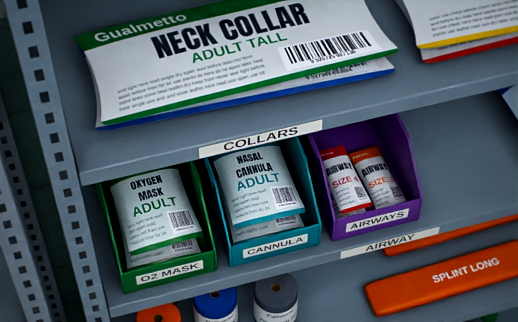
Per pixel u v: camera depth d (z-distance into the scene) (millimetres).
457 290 2046
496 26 1472
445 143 1840
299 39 1448
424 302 2036
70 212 1421
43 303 1575
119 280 1675
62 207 1407
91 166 1372
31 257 1476
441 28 1469
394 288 2045
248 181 1701
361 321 2028
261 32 1453
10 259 1464
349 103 1436
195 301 1930
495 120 1871
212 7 1493
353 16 1481
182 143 1394
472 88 1470
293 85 1436
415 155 1825
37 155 1960
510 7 1488
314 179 1734
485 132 1855
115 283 1672
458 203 1765
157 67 1418
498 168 1808
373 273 2091
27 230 2042
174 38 1448
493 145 1838
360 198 1709
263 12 1479
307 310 2041
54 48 1495
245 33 1452
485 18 1477
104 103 1390
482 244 2132
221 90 1402
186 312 2038
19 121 1875
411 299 2031
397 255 2116
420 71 1471
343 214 1722
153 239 1647
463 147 1835
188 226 1661
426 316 2034
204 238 1717
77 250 1494
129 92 1396
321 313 2038
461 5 1490
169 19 1477
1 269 1687
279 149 1757
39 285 1535
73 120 1417
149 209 1668
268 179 1702
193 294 1684
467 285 2051
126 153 1384
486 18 1477
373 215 1691
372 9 1543
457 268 2071
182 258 1629
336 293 2064
